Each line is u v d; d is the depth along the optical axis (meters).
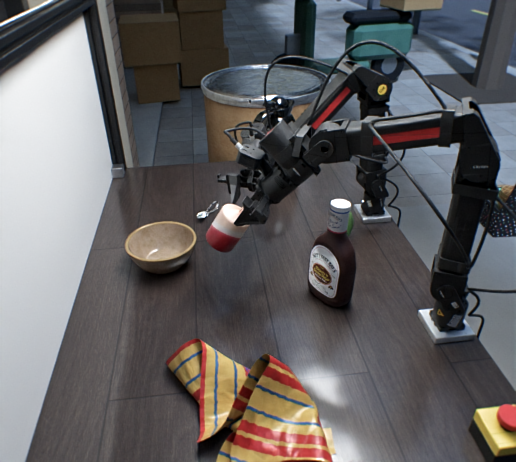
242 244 1.223
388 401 0.808
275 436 0.725
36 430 0.770
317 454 0.686
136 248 1.150
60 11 0.969
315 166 0.823
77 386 0.845
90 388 0.840
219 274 1.117
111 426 0.775
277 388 0.746
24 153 0.820
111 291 1.070
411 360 0.884
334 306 1.002
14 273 0.741
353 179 1.533
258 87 1.931
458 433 0.754
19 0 1.168
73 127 1.144
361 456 0.724
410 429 0.761
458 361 0.880
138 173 1.598
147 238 1.183
